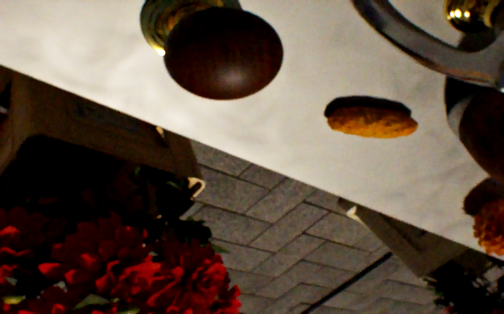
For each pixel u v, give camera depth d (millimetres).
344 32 346
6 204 605
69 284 418
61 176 484
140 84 331
